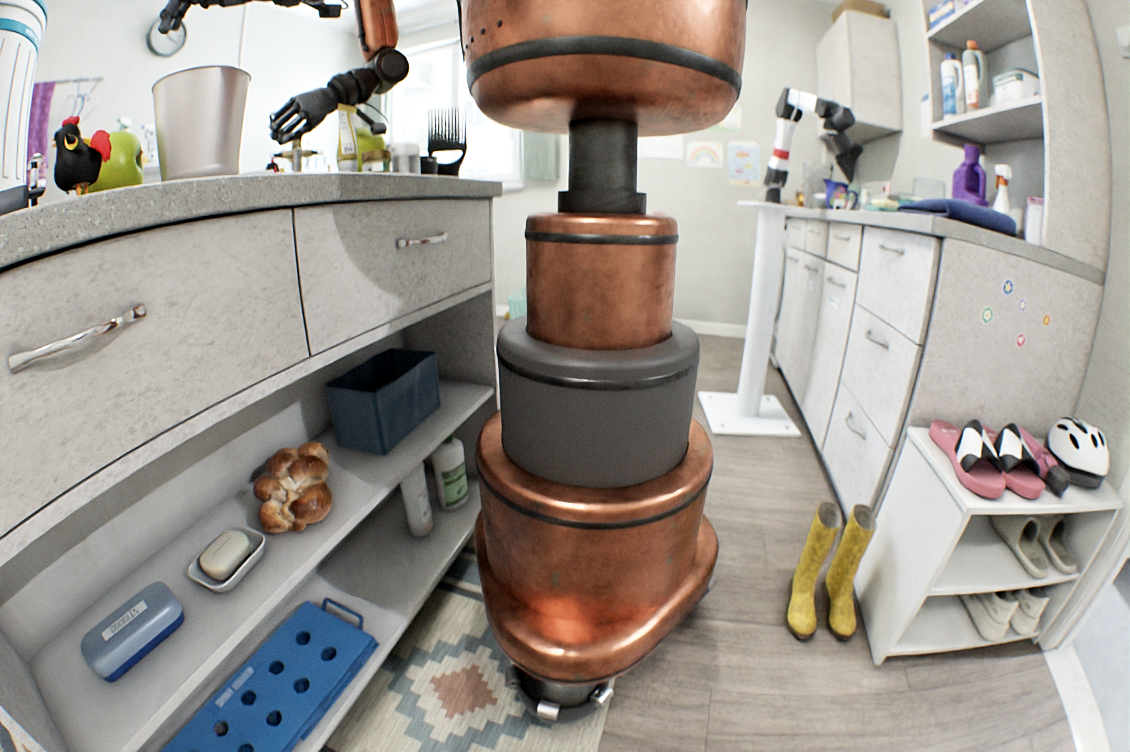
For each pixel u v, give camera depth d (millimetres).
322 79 2694
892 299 911
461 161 851
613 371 526
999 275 641
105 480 246
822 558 850
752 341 1744
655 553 595
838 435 1226
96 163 224
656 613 643
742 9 408
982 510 518
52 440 193
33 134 701
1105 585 395
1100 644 393
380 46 565
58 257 187
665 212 2907
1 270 142
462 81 3038
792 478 1419
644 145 2777
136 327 279
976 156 881
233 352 400
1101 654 364
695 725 651
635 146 548
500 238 3303
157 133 300
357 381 894
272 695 529
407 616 779
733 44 414
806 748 556
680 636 862
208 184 318
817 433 1443
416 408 903
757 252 1640
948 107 952
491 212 982
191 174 330
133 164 297
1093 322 552
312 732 501
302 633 680
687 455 657
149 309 291
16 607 192
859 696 632
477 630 876
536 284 581
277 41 2161
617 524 552
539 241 554
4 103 110
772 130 2499
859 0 1508
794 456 1553
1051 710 350
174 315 321
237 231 381
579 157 545
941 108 1028
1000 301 657
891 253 913
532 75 408
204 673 329
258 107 2221
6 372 146
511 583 665
